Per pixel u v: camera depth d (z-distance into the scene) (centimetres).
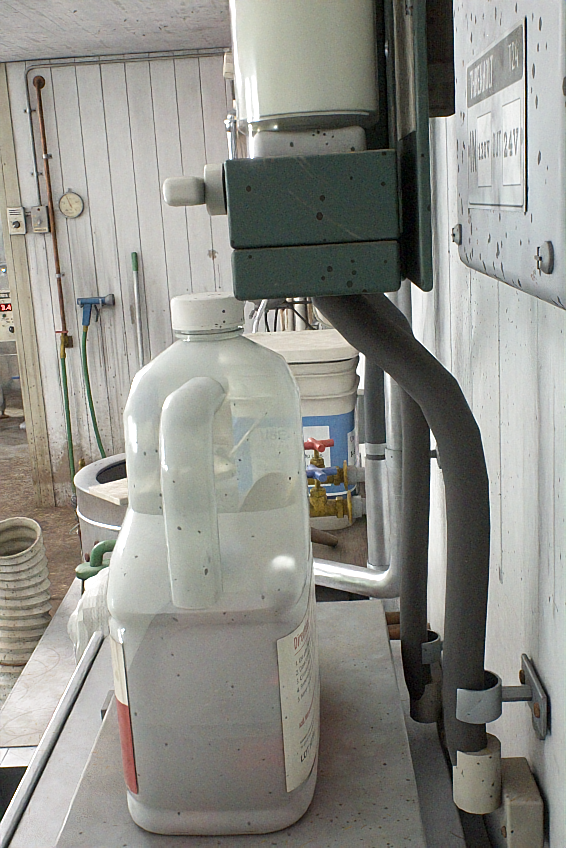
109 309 507.8
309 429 181.0
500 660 64.7
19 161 492.8
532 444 51.0
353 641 79.5
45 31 408.3
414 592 78.8
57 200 496.5
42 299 507.7
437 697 81.3
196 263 501.4
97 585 140.5
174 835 56.5
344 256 39.8
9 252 502.4
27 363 514.6
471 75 24.2
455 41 26.7
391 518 90.7
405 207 44.0
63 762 82.3
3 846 71.5
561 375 43.9
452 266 76.3
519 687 52.7
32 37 420.3
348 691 71.6
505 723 64.1
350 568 97.7
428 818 72.0
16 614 168.7
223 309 60.8
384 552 110.1
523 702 57.5
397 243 39.7
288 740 55.1
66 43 441.2
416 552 78.1
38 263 503.7
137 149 489.9
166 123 486.8
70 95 485.2
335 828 56.2
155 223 497.6
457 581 50.3
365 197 39.2
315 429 180.9
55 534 486.3
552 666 48.7
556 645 47.6
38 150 491.4
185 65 480.6
